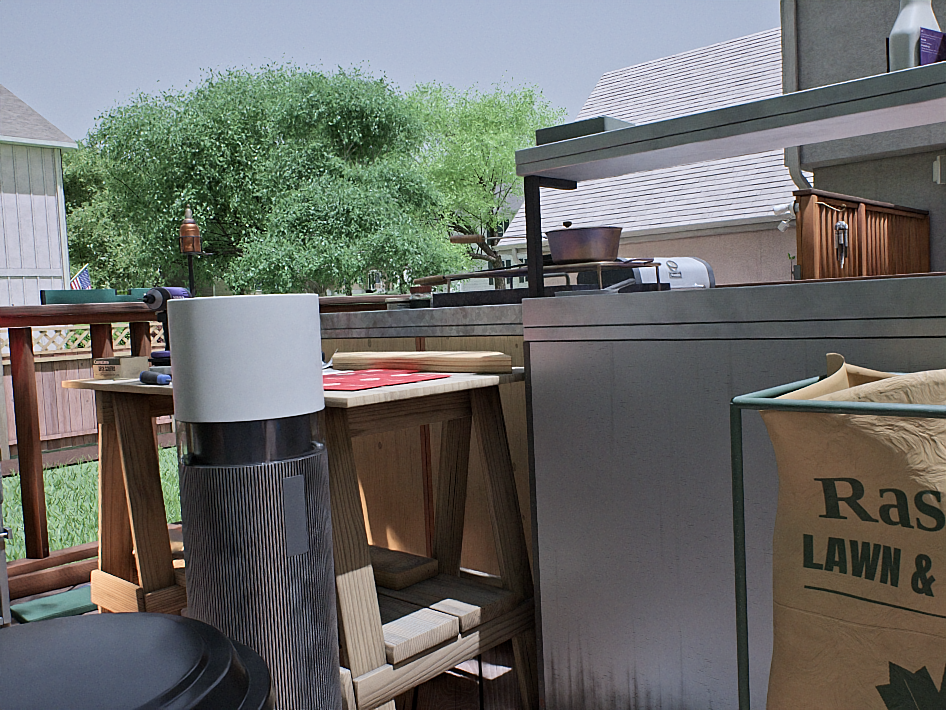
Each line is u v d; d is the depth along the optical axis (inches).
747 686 40.08
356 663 62.01
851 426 36.45
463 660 69.52
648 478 62.15
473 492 89.50
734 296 56.59
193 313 50.21
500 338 85.34
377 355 82.64
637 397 62.26
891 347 50.21
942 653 34.71
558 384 67.07
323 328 104.75
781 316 54.54
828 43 333.62
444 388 64.68
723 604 58.83
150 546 84.50
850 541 37.69
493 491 75.70
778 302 54.60
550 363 67.45
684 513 60.36
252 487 50.55
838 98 51.17
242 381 50.14
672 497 60.92
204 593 51.57
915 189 331.90
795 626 38.91
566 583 68.03
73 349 405.73
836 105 51.28
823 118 51.87
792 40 339.92
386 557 81.21
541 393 68.30
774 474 55.65
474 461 89.06
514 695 78.91
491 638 72.11
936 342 48.56
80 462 365.67
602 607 65.81
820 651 38.12
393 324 95.98
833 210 256.18
